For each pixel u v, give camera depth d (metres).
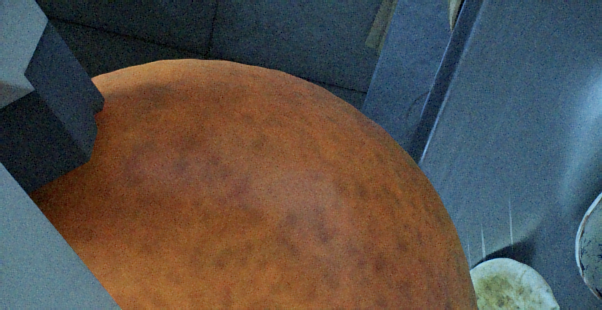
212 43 1.439
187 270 0.090
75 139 0.083
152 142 0.094
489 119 0.435
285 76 0.109
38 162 0.083
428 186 0.108
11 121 0.081
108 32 1.445
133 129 0.095
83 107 0.088
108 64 1.477
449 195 0.463
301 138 0.096
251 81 0.103
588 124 0.432
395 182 0.100
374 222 0.095
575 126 0.433
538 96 0.426
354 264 0.092
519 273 0.471
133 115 0.096
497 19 0.405
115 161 0.093
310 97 0.105
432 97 0.458
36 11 0.090
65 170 0.084
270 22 1.409
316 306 0.089
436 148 0.447
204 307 0.089
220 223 0.090
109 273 0.090
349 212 0.093
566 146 0.440
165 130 0.094
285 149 0.095
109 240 0.090
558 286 0.492
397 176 0.102
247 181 0.092
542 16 0.402
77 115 0.086
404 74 1.212
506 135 0.439
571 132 0.436
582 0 0.397
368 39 1.404
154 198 0.091
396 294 0.093
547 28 0.405
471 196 0.462
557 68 0.416
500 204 0.464
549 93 0.424
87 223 0.091
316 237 0.091
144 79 0.103
